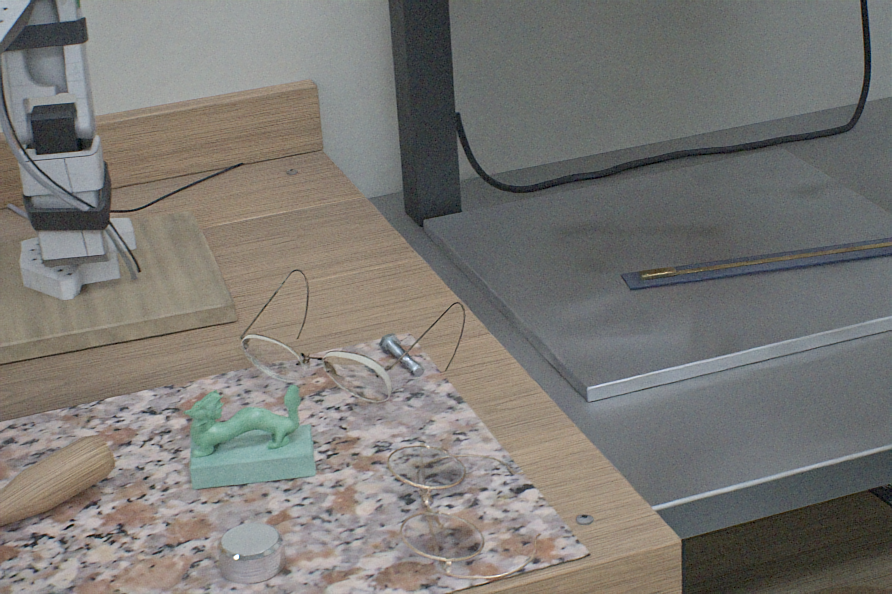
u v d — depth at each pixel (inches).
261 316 48.19
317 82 59.80
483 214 58.72
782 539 67.70
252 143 58.82
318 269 50.83
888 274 52.50
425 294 48.82
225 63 58.40
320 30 59.11
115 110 57.70
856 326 49.66
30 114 46.21
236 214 55.08
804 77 66.63
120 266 50.37
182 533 38.25
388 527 37.95
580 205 58.90
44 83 46.71
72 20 45.76
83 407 43.84
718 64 65.08
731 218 57.10
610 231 56.75
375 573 36.38
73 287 48.41
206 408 39.50
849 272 52.80
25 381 45.52
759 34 65.20
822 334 49.35
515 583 35.91
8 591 36.63
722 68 65.21
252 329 47.48
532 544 36.99
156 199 56.38
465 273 55.40
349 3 59.10
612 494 38.74
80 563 37.42
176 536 38.15
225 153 58.62
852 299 51.11
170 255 50.86
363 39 59.78
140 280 49.38
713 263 53.78
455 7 60.51
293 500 39.20
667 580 37.27
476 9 60.81
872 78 67.74
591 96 63.73
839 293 51.53
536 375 49.07
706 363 48.30
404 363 44.48
